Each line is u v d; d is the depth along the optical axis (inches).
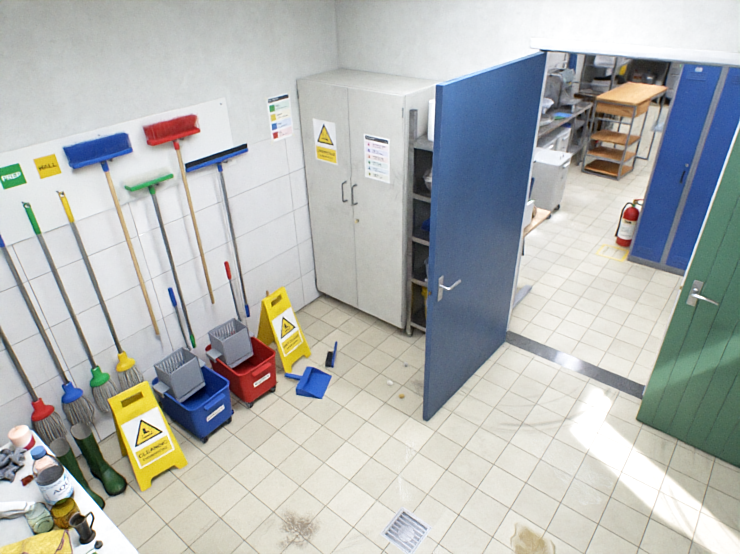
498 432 125.44
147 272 121.41
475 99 94.73
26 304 102.28
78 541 67.41
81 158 99.22
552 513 107.10
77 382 116.25
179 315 124.01
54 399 113.23
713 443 116.47
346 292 163.97
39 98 92.80
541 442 122.56
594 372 142.29
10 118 90.30
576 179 261.33
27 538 66.80
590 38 104.82
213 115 121.43
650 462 117.04
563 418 128.64
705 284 103.76
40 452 67.12
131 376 122.58
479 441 123.28
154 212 117.90
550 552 100.19
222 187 127.36
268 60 129.36
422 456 120.04
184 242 126.87
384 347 153.62
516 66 102.53
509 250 132.37
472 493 111.52
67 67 94.74
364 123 129.12
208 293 138.10
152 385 133.05
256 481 115.48
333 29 143.24
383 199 136.24
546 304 170.05
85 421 116.68
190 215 125.76
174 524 107.20
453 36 123.19
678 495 109.86
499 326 145.75
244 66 124.41
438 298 109.86
